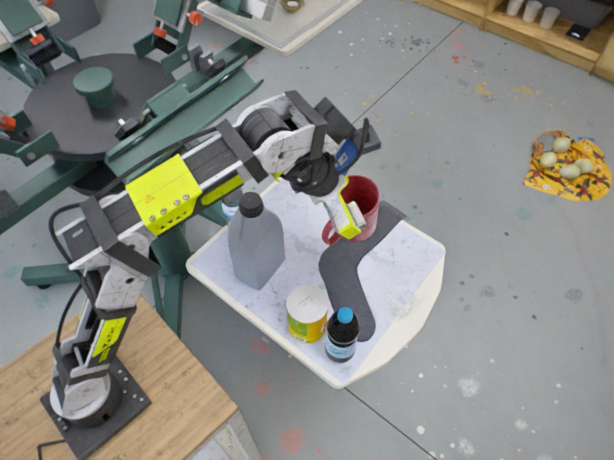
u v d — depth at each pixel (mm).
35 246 2073
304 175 624
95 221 546
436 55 2837
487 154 2380
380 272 1010
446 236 2101
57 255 2047
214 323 1869
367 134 643
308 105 592
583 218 2156
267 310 961
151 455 807
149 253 626
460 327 1858
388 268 1016
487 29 2973
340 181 700
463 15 3013
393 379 1744
